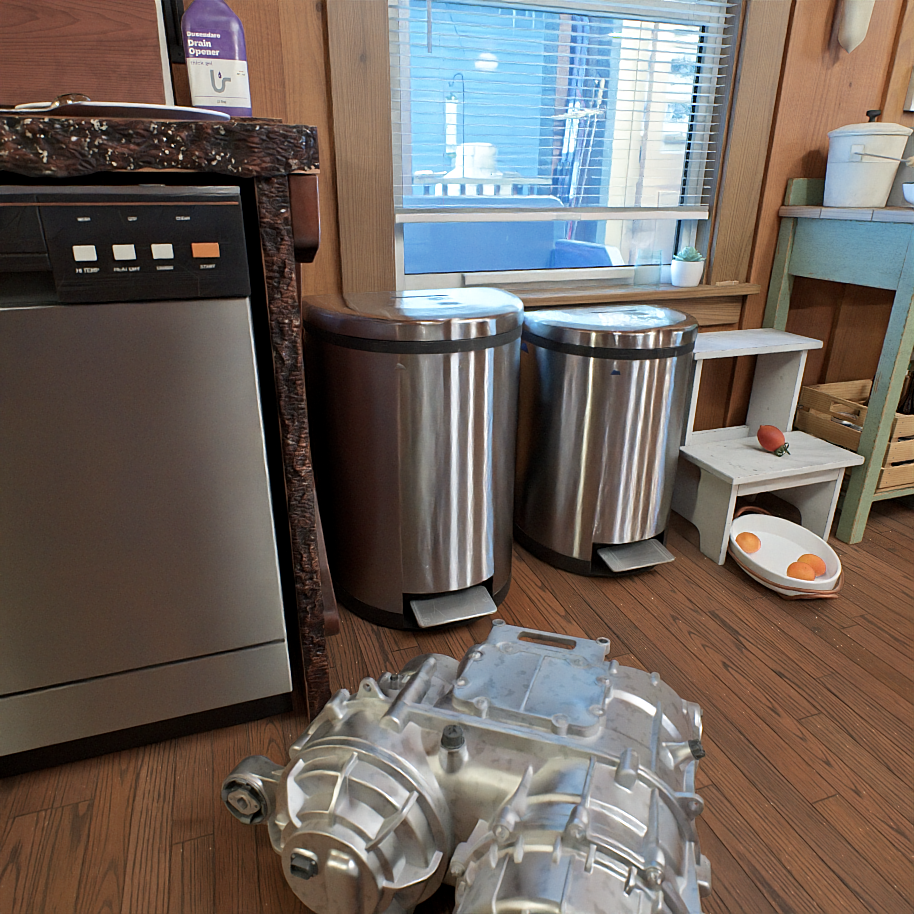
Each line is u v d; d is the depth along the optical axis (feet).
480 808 2.516
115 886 2.904
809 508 5.808
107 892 2.879
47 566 2.866
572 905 1.939
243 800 2.939
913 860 3.029
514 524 5.765
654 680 3.046
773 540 5.674
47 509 2.783
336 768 2.516
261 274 2.988
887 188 5.428
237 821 3.206
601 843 2.103
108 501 2.853
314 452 4.921
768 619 4.724
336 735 2.645
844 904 2.842
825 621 4.704
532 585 5.117
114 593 3.007
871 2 5.229
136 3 3.660
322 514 4.925
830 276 5.603
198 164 2.577
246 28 4.182
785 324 6.230
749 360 6.467
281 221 2.769
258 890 2.891
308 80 4.446
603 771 2.444
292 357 2.975
